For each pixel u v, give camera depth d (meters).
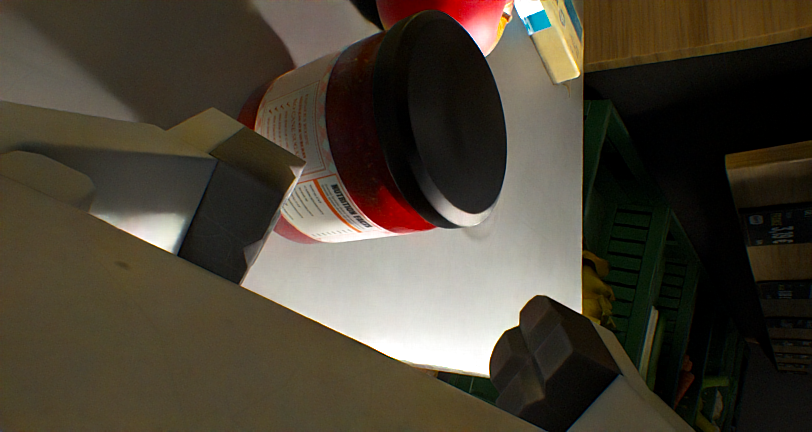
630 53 0.597
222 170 0.055
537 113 0.411
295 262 0.189
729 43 0.532
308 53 0.205
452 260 0.282
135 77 0.146
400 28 0.132
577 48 0.435
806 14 0.494
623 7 0.622
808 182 0.518
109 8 0.142
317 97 0.142
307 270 0.193
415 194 0.132
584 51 0.638
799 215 0.587
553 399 0.071
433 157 0.132
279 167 0.062
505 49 0.369
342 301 0.207
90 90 0.136
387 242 0.235
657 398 0.069
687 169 0.916
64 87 0.131
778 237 0.665
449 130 0.141
